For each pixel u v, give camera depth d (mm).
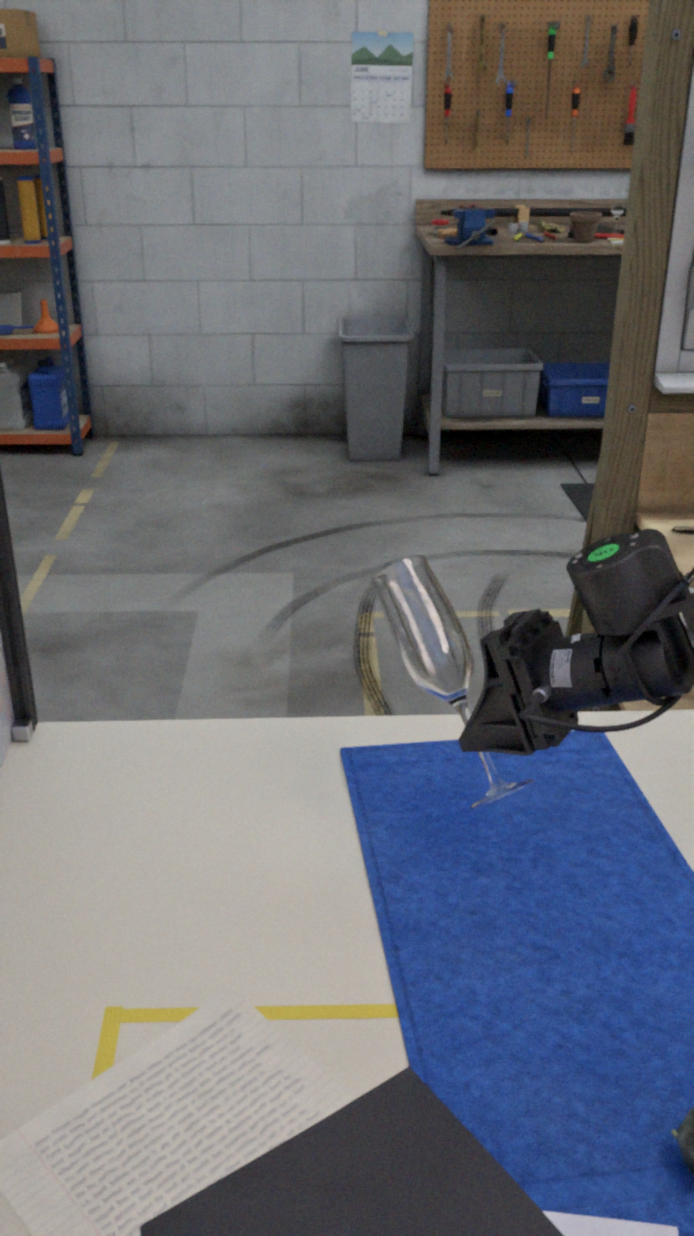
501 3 4160
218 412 4862
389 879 949
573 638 826
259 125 4350
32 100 4019
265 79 4278
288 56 4244
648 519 2222
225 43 4219
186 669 2931
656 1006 818
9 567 1088
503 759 1119
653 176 1974
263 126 4352
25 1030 802
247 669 2930
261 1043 788
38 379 4526
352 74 4275
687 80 1906
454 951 870
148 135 4357
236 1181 690
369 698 2791
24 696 1153
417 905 919
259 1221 666
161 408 4848
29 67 3971
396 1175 692
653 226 2012
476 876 953
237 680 2876
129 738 1162
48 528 3869
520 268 4618
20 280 4592
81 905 925
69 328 4583
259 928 899
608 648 794
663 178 1976
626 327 2093
